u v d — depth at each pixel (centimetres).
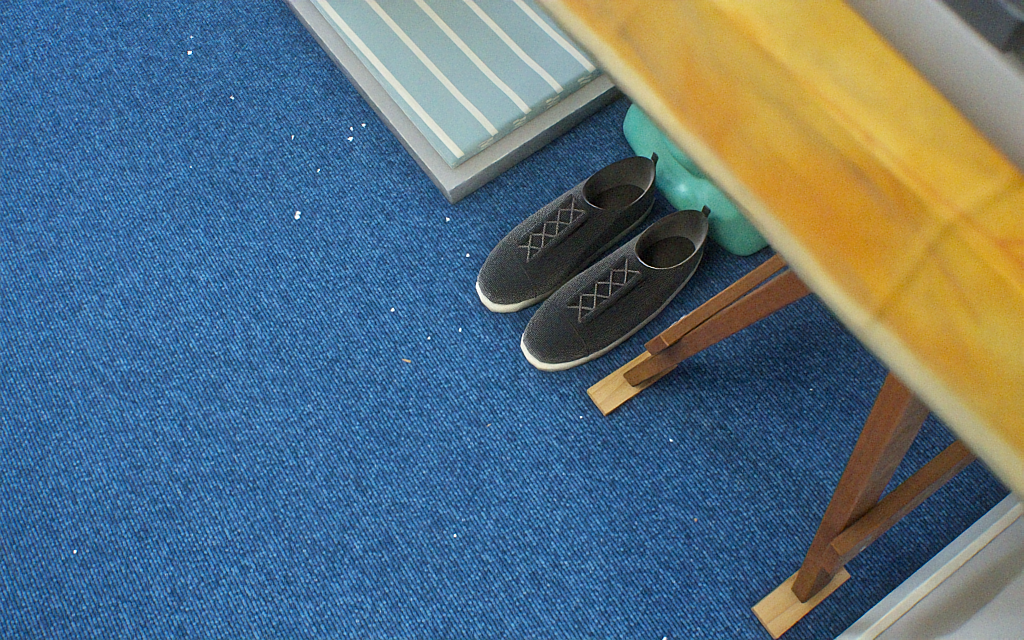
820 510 96.5
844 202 32.1
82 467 101.7
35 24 132.3
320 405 104.0
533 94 115.5
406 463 100.5
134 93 125.7
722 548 95.1
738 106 34.6
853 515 68.6
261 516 98.5
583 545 95.8
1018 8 31.5
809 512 96.5
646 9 36.8
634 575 94.2
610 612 92.7
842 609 92.0
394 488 99.3
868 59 31.1
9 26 132.3
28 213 117.4
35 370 107.3
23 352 108.4
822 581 87.4
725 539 95.5
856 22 31.9
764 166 35.3
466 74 118.0
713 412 101.8
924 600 84.4
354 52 121.2
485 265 106.0
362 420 103.0
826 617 91.7
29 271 113.5
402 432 102.2
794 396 102.3
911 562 93.8
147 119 123.6
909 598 85.3
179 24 131.2
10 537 98.5
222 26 130.7
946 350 31.5
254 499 99.3
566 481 98.9
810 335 105.6
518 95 115.5
